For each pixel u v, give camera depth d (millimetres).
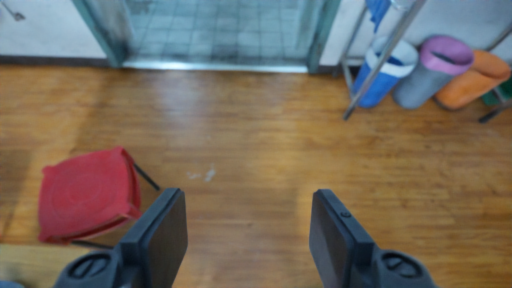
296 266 1139
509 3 1353
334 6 1352
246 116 1577
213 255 1148
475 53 1524
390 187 1364
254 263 1138
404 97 1606
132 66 1766
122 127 1493
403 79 1580
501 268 1172
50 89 1623
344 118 1575
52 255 460
